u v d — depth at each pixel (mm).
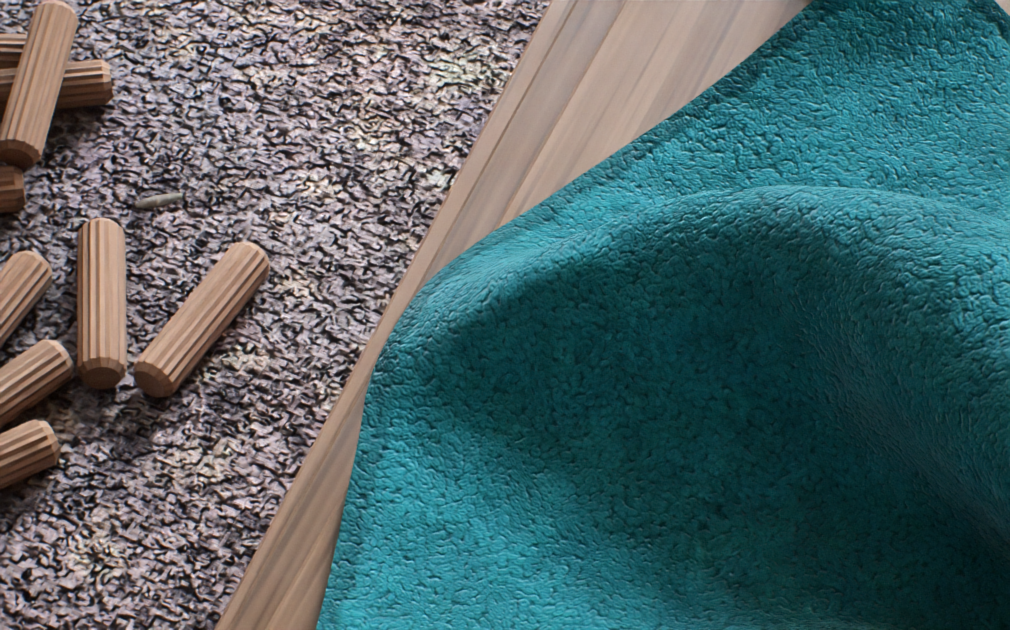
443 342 350
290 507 378
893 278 323
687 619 328
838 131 387
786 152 384
